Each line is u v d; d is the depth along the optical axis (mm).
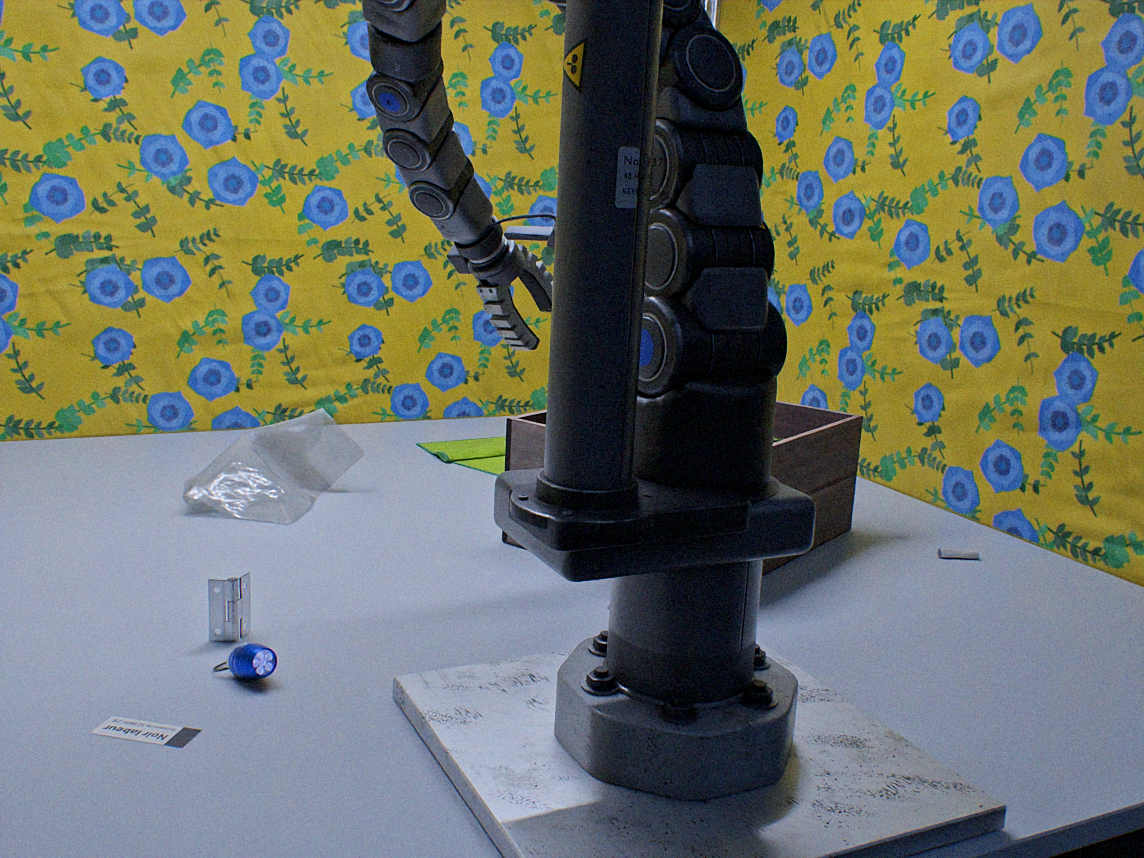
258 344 1638
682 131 675
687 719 693
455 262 1046
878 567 1193
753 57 1752
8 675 844
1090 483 1229
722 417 674
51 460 1434
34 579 1035
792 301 1691
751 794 700
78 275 1512
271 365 1653
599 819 664
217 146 1555
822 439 1207
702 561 675
